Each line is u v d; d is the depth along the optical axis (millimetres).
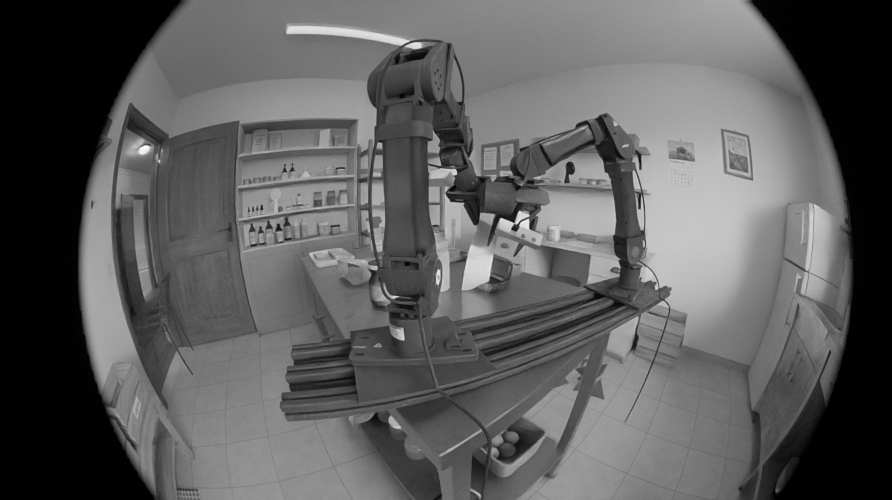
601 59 1530
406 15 1140
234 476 487
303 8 718
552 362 396
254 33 702
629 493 616
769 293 856
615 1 692
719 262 1280
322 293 673
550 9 1003
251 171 1705
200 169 1181
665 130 1427
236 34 576
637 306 508
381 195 2757
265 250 1752
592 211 2159
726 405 832
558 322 481
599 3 778
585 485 745
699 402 993
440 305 628
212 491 290
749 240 1014
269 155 1699
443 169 537
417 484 661
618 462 820
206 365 1174
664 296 615
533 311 530
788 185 537
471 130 579
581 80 1865
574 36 1285
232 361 1358
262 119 1627
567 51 1551
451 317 566
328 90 1997
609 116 448
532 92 2319
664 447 796
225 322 1601
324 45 1294
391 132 267
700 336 1446
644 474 687
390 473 861
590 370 680
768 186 749
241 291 1710
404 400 296
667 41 849
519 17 1169
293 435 935
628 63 1434
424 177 305
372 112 2412
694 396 1066
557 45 1486
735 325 1156
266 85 1505
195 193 1202
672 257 1631
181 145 925
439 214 3342
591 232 2207
